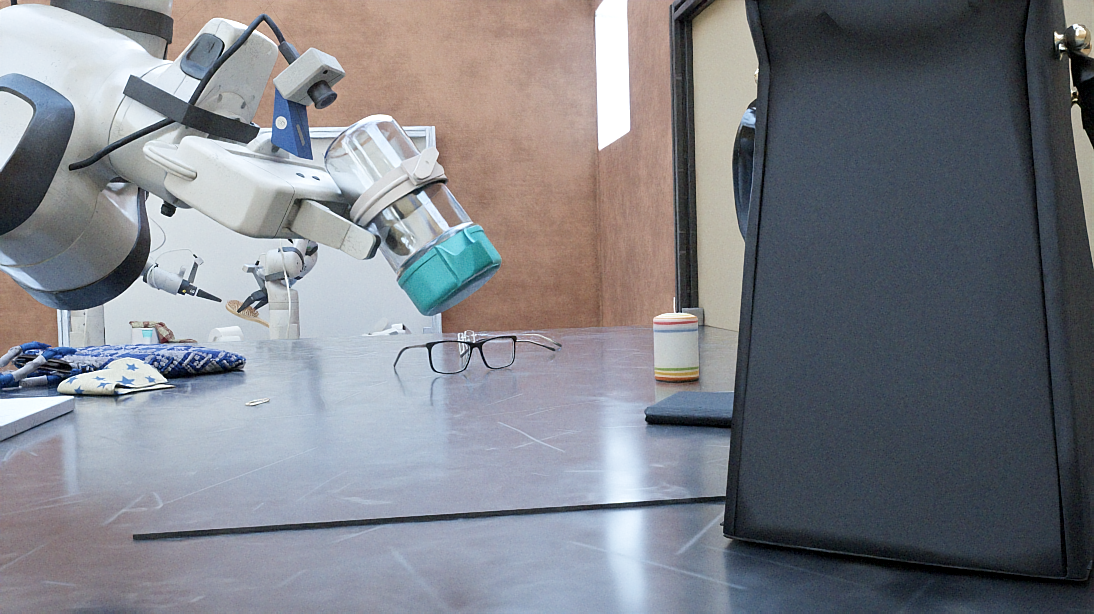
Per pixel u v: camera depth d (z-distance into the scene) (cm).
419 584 42.2
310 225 59.3
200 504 56.9
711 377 110.9
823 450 44.2
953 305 41.8
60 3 71.6
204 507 56.2
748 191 55.3
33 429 88.7
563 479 60.8
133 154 62.8
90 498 60.4
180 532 51.1
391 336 196.4
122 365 124.1
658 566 43.7
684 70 204.9
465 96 427.3
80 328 292.1
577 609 38.6
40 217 61.7
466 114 427.6
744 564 43.7
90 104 63.1
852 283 44.0
